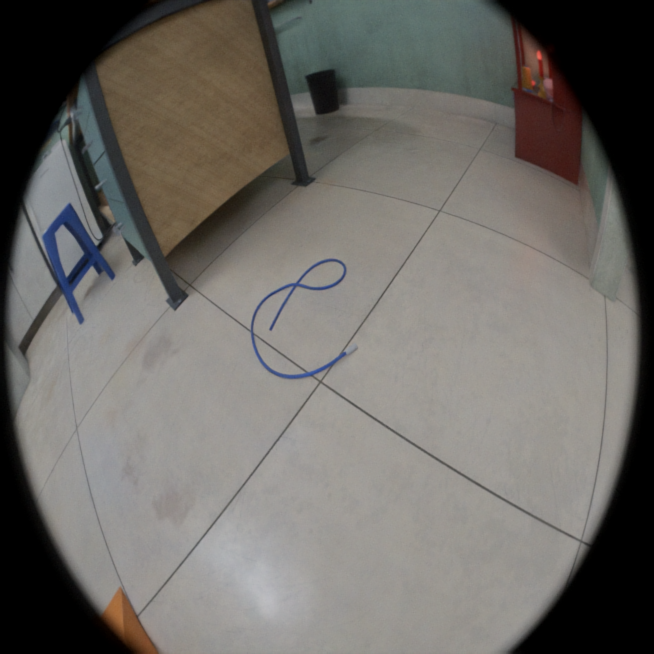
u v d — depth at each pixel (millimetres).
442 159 1080
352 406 546
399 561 368
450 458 441
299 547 415
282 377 620
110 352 853
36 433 720
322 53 1806
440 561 349
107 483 542
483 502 379
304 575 385
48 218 1218
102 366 821
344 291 730
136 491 521
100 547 435
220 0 602
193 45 629
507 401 463
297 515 448
